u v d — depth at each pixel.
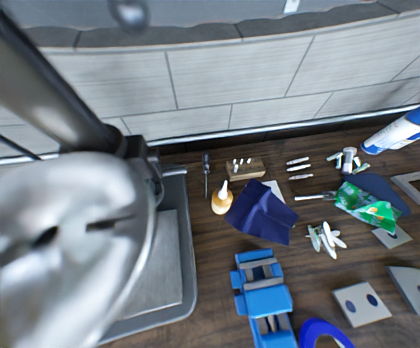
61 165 0.246
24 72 0.179
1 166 0.701
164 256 0.450
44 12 0.352
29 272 0.180
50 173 0.240
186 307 0.403
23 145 0.619
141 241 0.193
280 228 0.542
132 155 0.318
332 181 0.632
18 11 0.349
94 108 0.527
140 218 0.206
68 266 0.182
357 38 0.486
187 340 0.414
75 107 0.228
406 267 0.492
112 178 0.235
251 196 0.598
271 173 0.650
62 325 0.160
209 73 0.488
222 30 0.448
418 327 0.439
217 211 0.537
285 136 0.854
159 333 0.420
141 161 0.325
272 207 0.578
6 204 0.217
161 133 0.677
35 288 0.173
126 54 0.412
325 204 0.586
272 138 0.849
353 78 0.605
